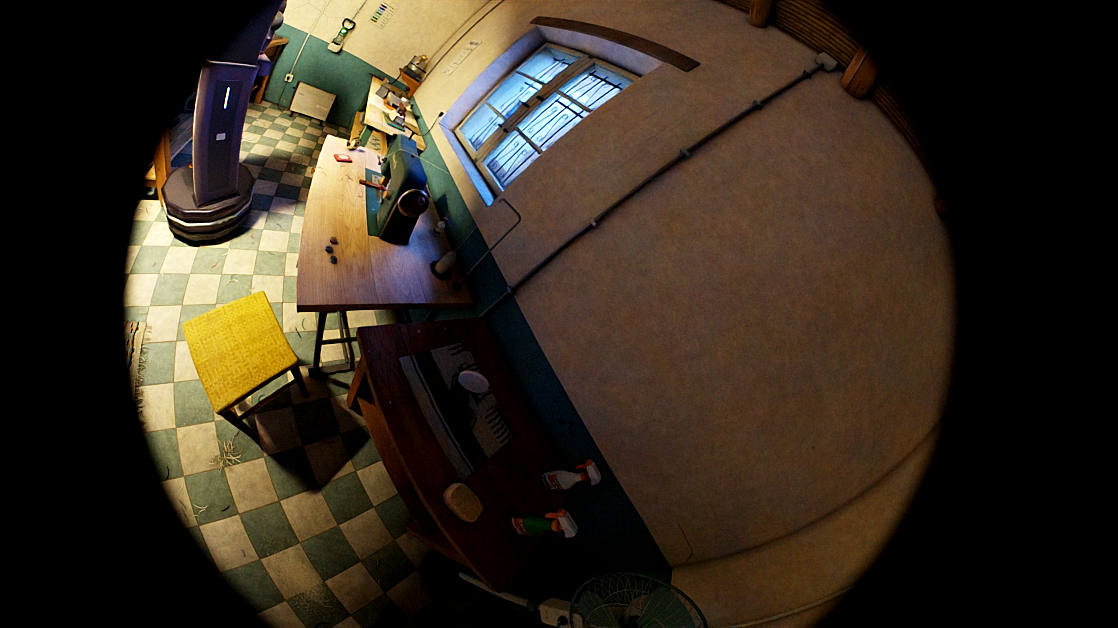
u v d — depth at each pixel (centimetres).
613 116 63.6
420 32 111.9
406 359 55.6
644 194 61.7
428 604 40.0
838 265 30.0
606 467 70.2
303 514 34.6
